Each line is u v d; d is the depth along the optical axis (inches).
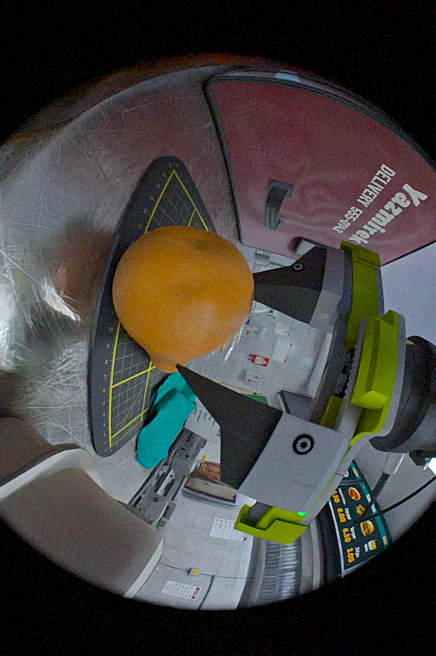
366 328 2.19
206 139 3.61
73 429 2.78
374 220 4.87
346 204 5.16
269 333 126.92
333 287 2.79
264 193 7.32
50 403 2.17
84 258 2.34
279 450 1.99
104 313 3.15
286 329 123.76
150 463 8.47
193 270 2.25
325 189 5.01
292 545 23.05
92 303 2.88
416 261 33.50
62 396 2.48
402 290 45.79
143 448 6.52
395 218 3.66
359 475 33.07
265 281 3.73
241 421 2.49
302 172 4.70
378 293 2.78
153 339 2.52
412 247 4.26
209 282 2.29
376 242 6.38
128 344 4.28
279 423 2.18
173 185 3.51
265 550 24.43
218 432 12.34
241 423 2.47
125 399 4.70
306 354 121.33
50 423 2.13
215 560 22.23
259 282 3.81
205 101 2.01
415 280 35.87
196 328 2.33
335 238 8.63
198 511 49.58
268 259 31.80
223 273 2.39
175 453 62.61
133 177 2.39
